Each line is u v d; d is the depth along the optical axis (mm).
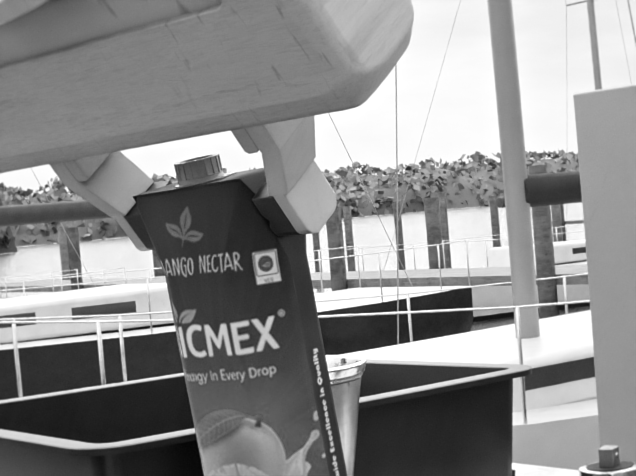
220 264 455
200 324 463
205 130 421
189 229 461
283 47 380
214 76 402
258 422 458
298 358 459
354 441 714
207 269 458
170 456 744
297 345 459
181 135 428
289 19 371
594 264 1737
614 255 1709
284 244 458
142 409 1009
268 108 400
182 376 1032
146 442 721
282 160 426
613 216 1706
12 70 447
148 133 435
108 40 414
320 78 381
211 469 471
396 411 840
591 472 852
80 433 977
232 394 461
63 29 425
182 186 462
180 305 467
